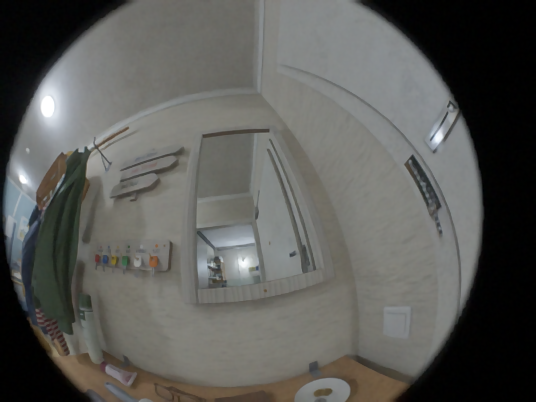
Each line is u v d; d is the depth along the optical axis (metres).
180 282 0.277
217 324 0.236
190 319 0.238
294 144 0.493
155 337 0.202
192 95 0.770
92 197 0.403
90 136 0.655
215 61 0.552
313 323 0.226
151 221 0.347
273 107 0.664
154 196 0.386
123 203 0.378
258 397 0.096
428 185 0.063
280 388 0.122
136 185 0.379
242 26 0.298
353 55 0.074
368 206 0.224
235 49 0.478
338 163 0.305
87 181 0.422
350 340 0.181
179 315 0.240
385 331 0.103
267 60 0.491
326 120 0.297
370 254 0.218
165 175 0.425
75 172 0.246
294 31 0.145
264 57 0.507
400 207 0.136
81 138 0.594
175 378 0.143
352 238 0.285
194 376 0.157
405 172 0.107
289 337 0.216
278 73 0.451
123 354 0.144
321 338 0.203
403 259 0.123
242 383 0.153
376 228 0.203
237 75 0.683
